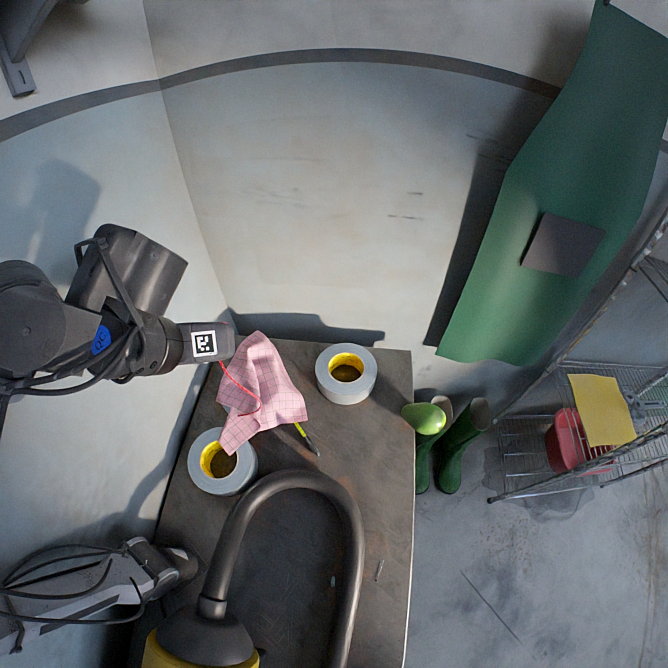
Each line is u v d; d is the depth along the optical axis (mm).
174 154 404
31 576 144
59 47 127
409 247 536
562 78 228
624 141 230
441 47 248
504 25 199
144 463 405
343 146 395
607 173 280
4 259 159
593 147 263
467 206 444
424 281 598
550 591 651
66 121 182
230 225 538
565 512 859
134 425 388
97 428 304
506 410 979
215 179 455
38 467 198
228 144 400
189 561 344
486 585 727
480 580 745
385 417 569
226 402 535
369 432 548
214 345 253
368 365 597
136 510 365
